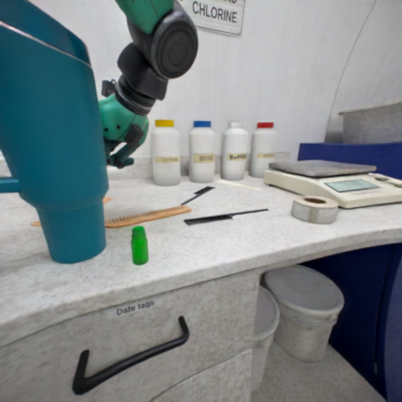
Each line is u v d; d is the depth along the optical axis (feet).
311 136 3.573
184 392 1.258
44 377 0.916
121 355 1.027
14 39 0.677
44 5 2.083
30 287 0.826
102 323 0.940
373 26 3.347
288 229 1.301
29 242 1.141
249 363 1.422
